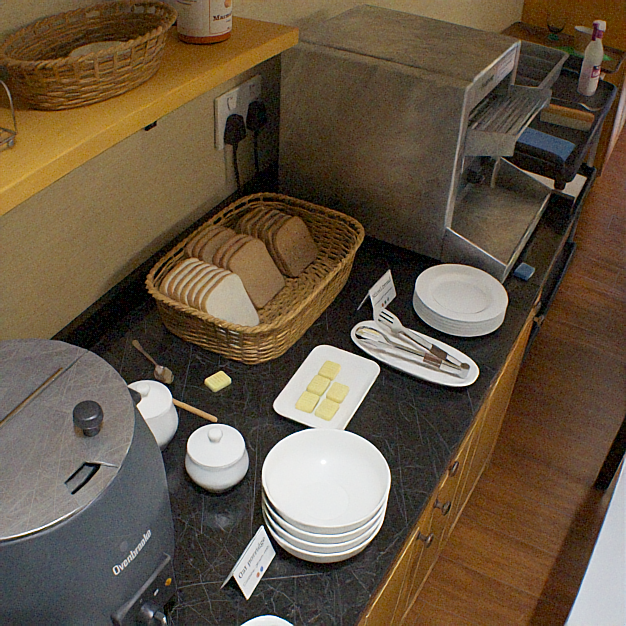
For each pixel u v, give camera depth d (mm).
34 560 674
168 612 922
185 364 1261
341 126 1400
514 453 2336
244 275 1339
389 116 1337
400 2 1983
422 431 1168
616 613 1145
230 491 1070
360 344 1284
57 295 1202
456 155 1317
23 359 827
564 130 2172
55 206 1117
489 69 1309
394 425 1175
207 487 1036
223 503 1054
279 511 907
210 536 1012
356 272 1469
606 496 2211
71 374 812
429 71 1275
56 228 1139
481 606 1931
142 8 1104
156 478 801
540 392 2544
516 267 1507
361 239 1379
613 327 2827
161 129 1281
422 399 1219
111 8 1044
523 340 1832
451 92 1247
